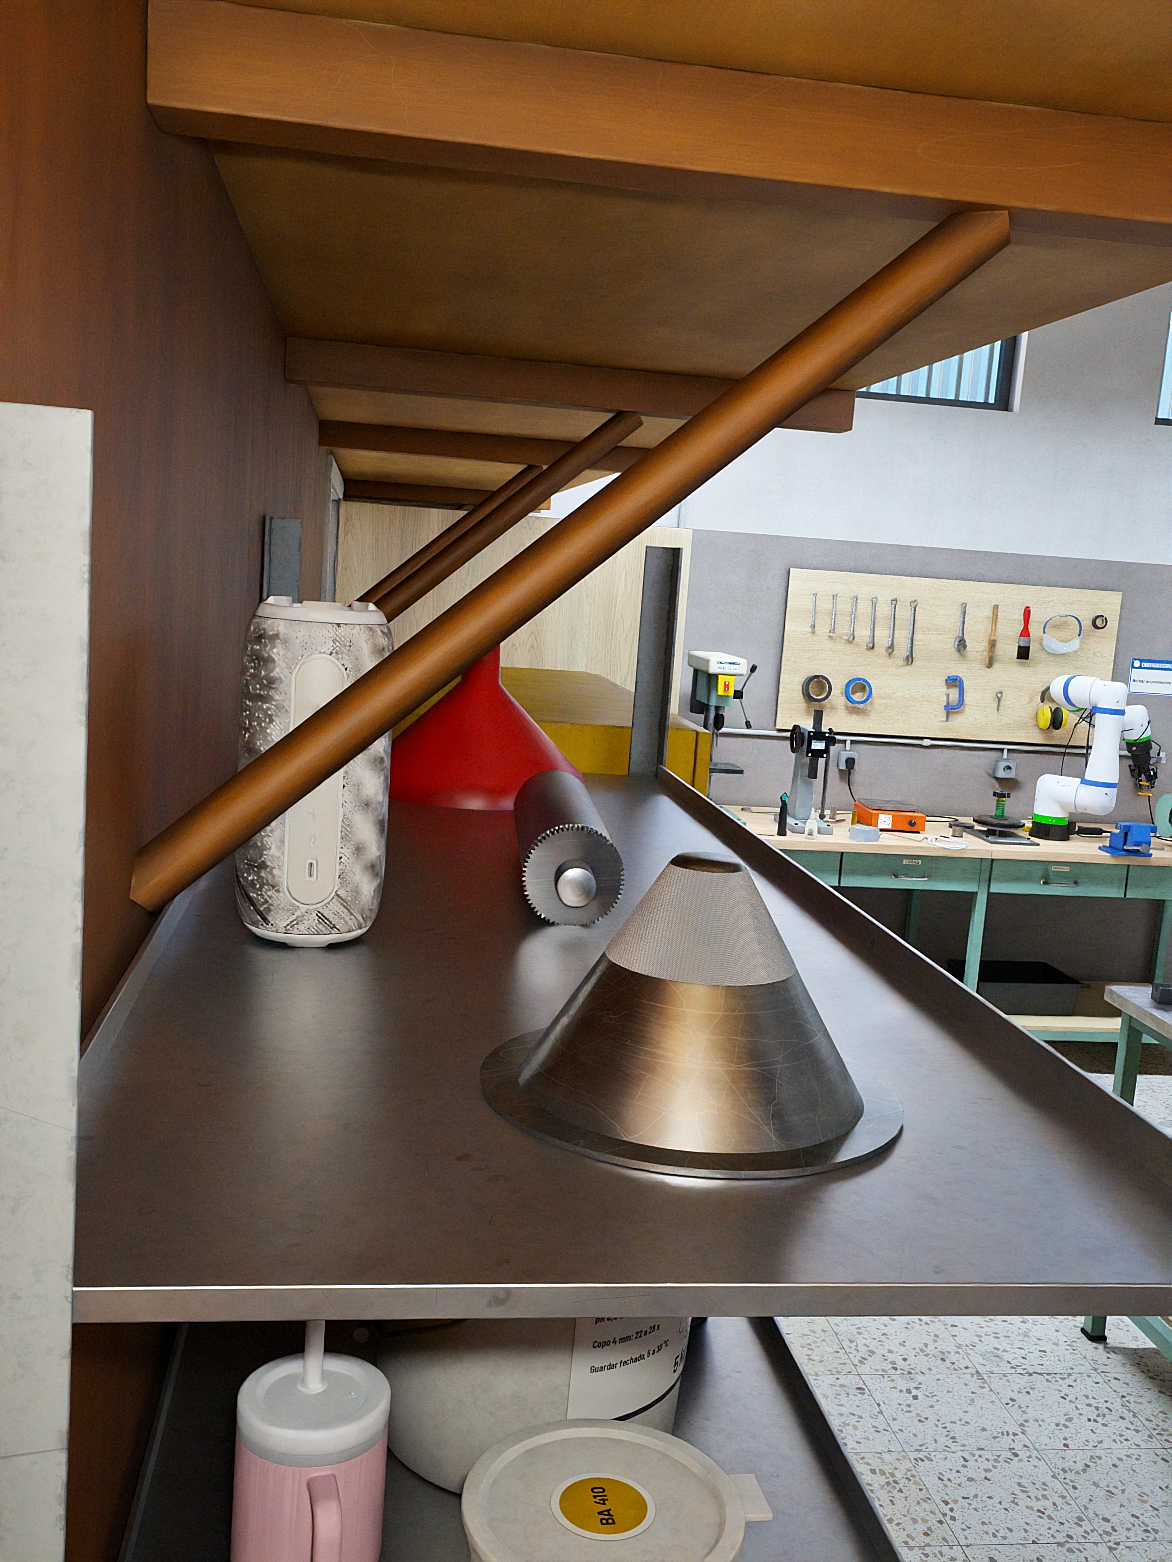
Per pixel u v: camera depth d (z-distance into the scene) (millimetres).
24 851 418
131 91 663
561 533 779
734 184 762
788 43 698
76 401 572
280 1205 510
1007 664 6168
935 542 6079
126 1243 475
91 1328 719
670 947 610
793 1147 585
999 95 749
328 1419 742
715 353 1653
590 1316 471
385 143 734
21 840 418
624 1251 494
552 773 1175
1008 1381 3478
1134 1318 3504
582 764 1713
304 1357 767
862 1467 3095
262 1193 518
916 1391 3403
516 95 723
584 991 634
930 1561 2815
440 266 1280
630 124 733
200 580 1009
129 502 705
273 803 776
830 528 6005
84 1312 447
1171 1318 3429
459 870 1083
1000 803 5773
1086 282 1163
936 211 787
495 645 787
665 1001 601
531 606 782
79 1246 471
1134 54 683
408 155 753
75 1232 480
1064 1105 670
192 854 768
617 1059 597
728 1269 486
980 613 6116
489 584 779
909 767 6215
